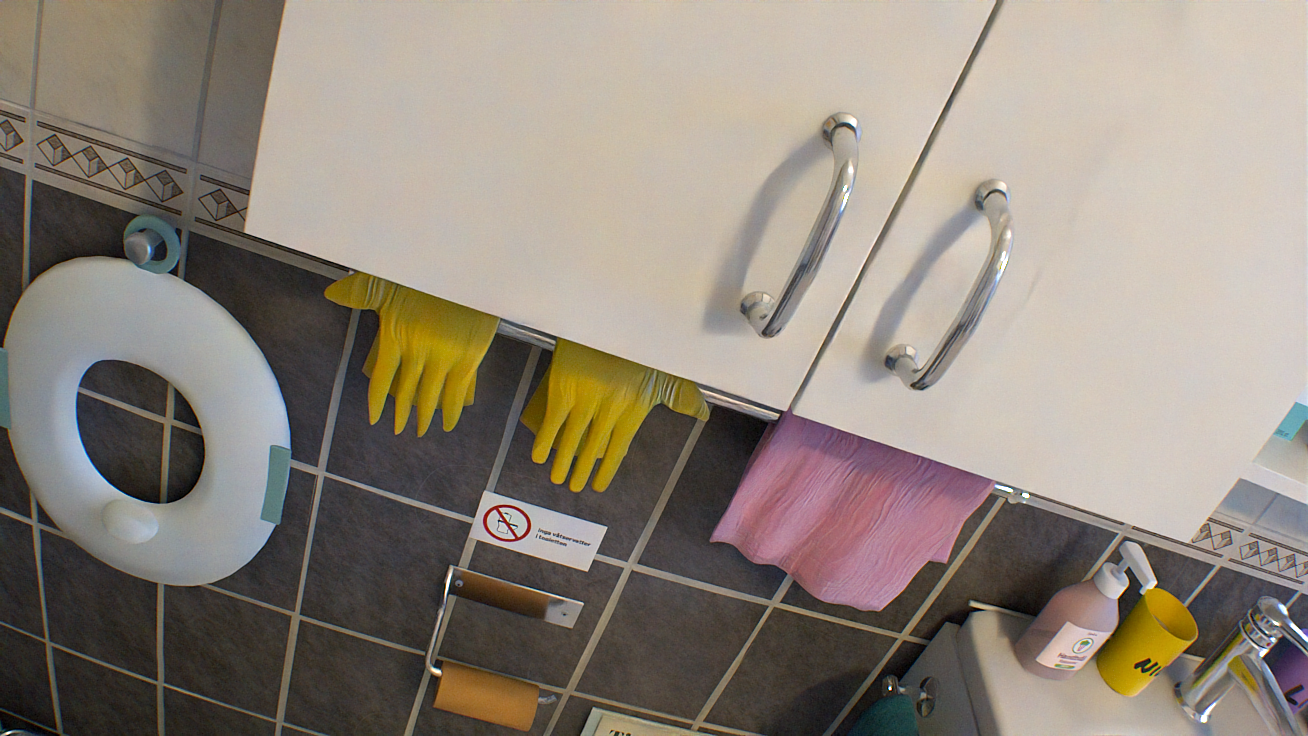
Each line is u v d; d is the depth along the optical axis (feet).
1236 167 1.427
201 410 2.504
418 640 3.202
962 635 3.037
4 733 3.397
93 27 2.071
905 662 3.286
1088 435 1.717
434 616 3.137
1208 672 2.983
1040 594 3.120
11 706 3.534
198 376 2.440
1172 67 1.342
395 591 3.074
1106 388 1.660
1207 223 1.483
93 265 2.289
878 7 1.308
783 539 2.631
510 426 2.721
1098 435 1.717
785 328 1.589
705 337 1.597
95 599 3.134
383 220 1.477
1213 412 1.694
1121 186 1.450
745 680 3.320
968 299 1.415
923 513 2.596
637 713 3.413
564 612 3.097
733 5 1.308
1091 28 1.315
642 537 2.949
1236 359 1.629
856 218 1.484
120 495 2.728
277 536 2.948
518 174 1.441
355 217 1.473
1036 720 2.755
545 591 3.060
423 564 3.007
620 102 1.383
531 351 2.586
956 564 3.034
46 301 2.323
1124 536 2.988
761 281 1.542
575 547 2.961
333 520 2.909
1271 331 1.597
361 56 1.337
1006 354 1.619
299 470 2.803
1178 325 1.590
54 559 3.031
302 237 1.490
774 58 1.349
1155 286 1.548
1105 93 1.368
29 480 2.672
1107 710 2.910
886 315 1.577
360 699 3.386
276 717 3.465
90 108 2.182
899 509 2.573
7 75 2.118
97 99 2.170
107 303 2.320
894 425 1.697
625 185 1.452
